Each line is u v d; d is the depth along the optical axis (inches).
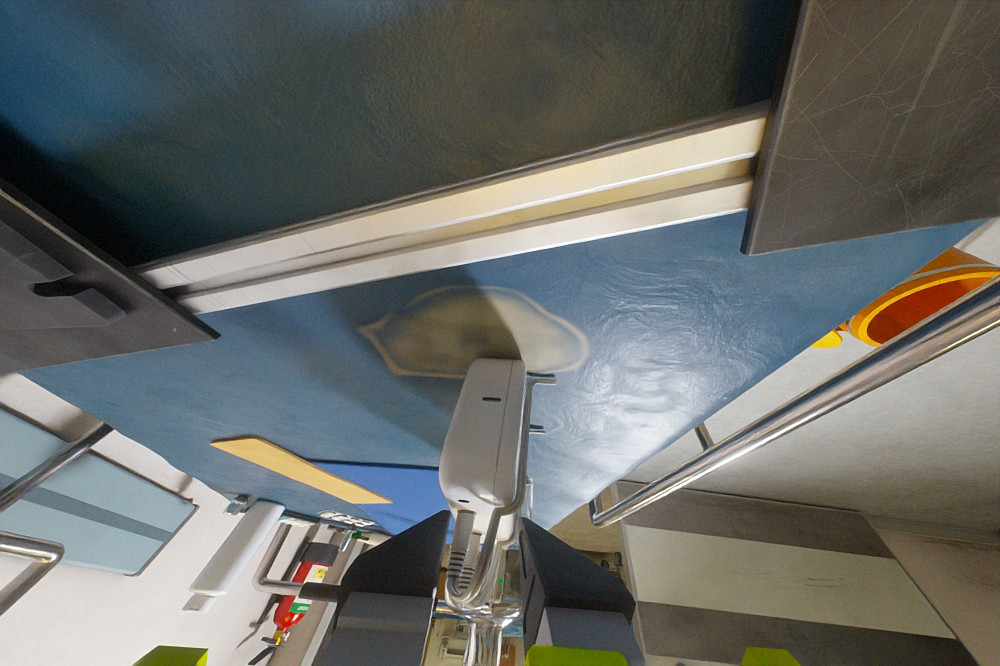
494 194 4.03
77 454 15.55
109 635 24.43
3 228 4.76
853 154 3.22
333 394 10.30
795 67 2.78
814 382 49.17
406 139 4.62
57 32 4.06
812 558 75.12
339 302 7.19
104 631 23.97
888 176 3.33
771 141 3.22
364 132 4.60
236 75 4.23
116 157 5.18
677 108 4.08
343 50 3.94
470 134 4.50
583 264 5.91
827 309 6.19
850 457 65.61
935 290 31.84
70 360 7.62
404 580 3.73
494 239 4.50
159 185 5.48
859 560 76.20
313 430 12.54
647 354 7.58
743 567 71.52
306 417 11.73
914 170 3.27
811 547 77.15
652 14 3.49
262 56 4.06
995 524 85.91
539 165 4.00
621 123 4.25
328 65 4.07
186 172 5.26
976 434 55.69
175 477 26.70
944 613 71.93
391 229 4.53
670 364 7.78
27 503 17.10
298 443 13.69
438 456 13.41
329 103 4.37
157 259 6.45
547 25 3.63
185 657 3.21
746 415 57.51
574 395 9.14
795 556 74.97
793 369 47.40
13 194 4.49
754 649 3.53
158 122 4.74
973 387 46.92
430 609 3.54
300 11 3.72
